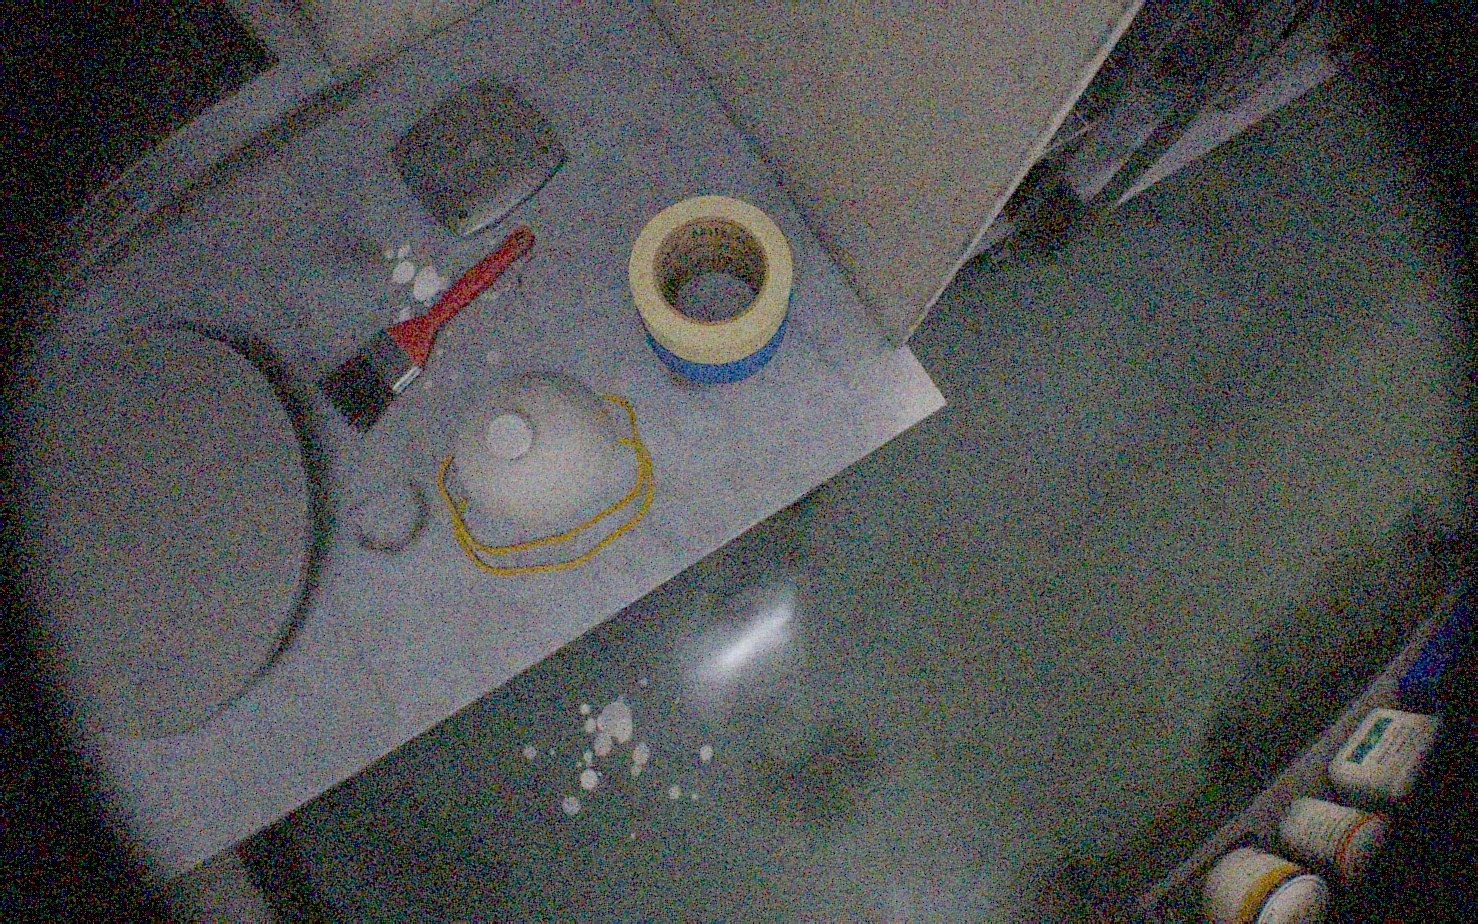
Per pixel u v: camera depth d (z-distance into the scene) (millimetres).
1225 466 1399
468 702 481
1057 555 1367
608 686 1322
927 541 1373
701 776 1291
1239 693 1311
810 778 1290
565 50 580
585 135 563
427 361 527
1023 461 1402
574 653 1333
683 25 536
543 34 584
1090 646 1333
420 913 1237
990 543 1371
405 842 1263
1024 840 1264
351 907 1236
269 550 462
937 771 1291
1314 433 1413
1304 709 1302
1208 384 1433
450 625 490
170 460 474
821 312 534
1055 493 1390
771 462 512
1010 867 1255
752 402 521
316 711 478
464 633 489
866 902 1245
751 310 446
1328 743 1084
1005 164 287
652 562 499
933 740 1302
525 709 1313
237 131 487
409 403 521
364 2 515
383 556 499
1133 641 1334
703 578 1360
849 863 1259
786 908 1244
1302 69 1369
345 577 496
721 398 521
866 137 383
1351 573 1354
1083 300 1468
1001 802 1278
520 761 1295
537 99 571
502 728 1306
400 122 568
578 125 565
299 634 488
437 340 530
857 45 335
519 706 1314
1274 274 1483
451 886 1248
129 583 457
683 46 566
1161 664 1325
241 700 479
